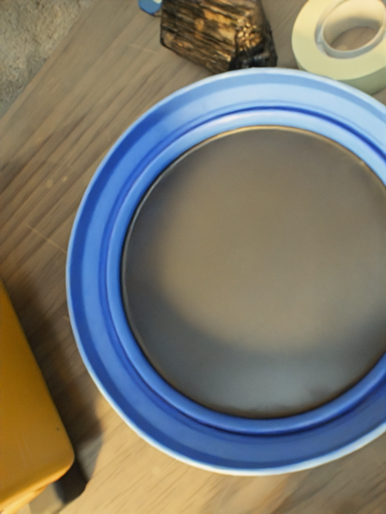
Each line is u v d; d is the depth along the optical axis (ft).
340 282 0.583
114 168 0.722
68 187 0.870
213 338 0.650
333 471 0.556
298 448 0.523
